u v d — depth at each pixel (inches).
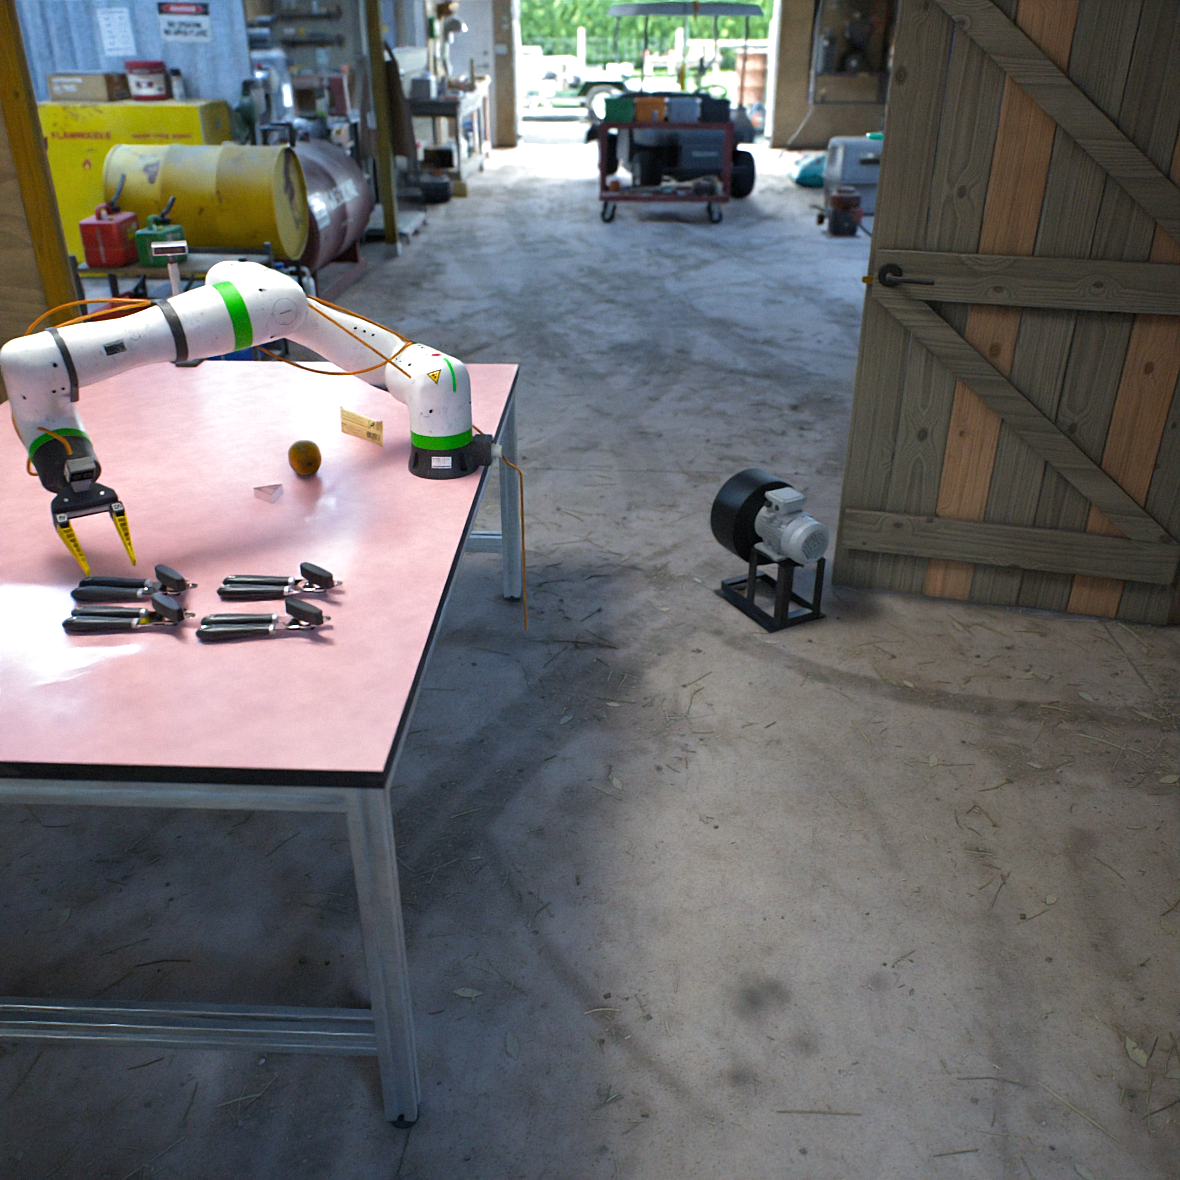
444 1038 77.80
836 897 90.12
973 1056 76.42
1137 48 104.44
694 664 122.22
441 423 90.99
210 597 74.37
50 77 278.88
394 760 62.31
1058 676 119.95
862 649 125.05
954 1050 76.87
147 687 64.49
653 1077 74.94
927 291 118.52
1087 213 111.84
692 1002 80.60
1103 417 120.35
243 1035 67.97
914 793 102.07
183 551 80.69
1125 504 123.12
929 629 129.07
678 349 235.57
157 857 94.45
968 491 128.10
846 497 132.45
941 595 134.84
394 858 62.75
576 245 339.67
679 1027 78.62
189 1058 76.33
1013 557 129.29
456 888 91.08
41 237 143.73
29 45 288.36
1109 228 111.92
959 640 126.81
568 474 172.23
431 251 331.43
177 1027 67.96
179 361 77.15
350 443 100.77
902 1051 76.80
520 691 117.40
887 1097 73.55
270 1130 71.42
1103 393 119.23
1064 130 109.10
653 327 251.90
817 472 172.89
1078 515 125.91
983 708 114.47
